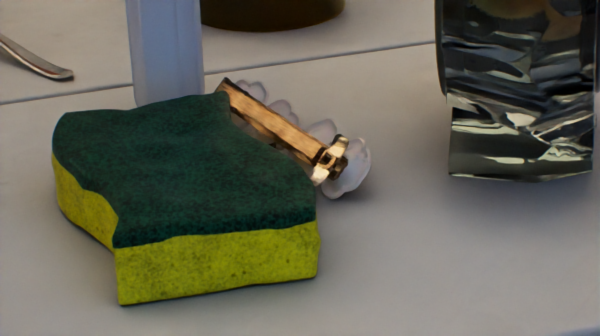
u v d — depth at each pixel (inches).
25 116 26.11
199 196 20.61
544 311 19.72
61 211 22.74
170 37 24.61
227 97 23.70
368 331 19.40
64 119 23.00
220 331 19.50
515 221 22.06
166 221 19.93
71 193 22.00
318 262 21.10
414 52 28.39
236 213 20.13
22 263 21.28
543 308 19.79
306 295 20.28
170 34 24.59
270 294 20.33
